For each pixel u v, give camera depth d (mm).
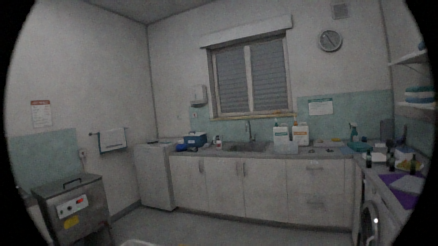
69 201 1514
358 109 2163
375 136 2106
